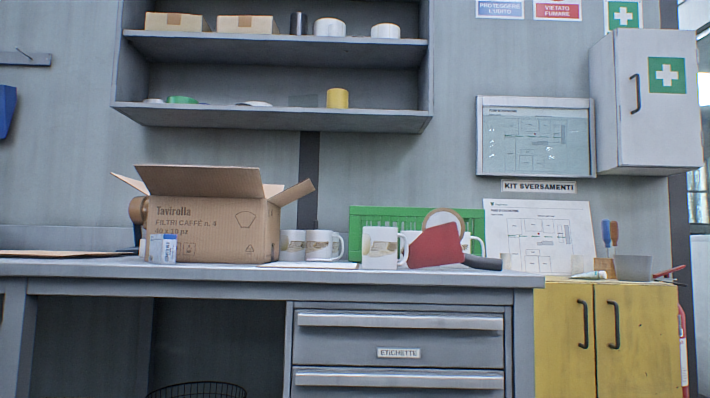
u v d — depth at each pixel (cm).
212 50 172.3
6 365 99.3
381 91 185.5
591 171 181.3
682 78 169.9
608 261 165.0
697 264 312.8
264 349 176.0
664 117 168.2
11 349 99.6
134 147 183.4
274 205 130.6
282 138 184.9
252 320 177.1
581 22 192.7
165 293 101.8
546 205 183.5
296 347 101.7
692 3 323.9
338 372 99.7
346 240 177.2
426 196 183.6
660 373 140.6
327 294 102.5
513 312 102.9
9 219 179.4
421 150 185.5
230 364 175.2
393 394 101.0
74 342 174.9
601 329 141.7
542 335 141.1
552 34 191.9
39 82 185.4
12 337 99.9
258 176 111.1
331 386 101.0
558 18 192.5
